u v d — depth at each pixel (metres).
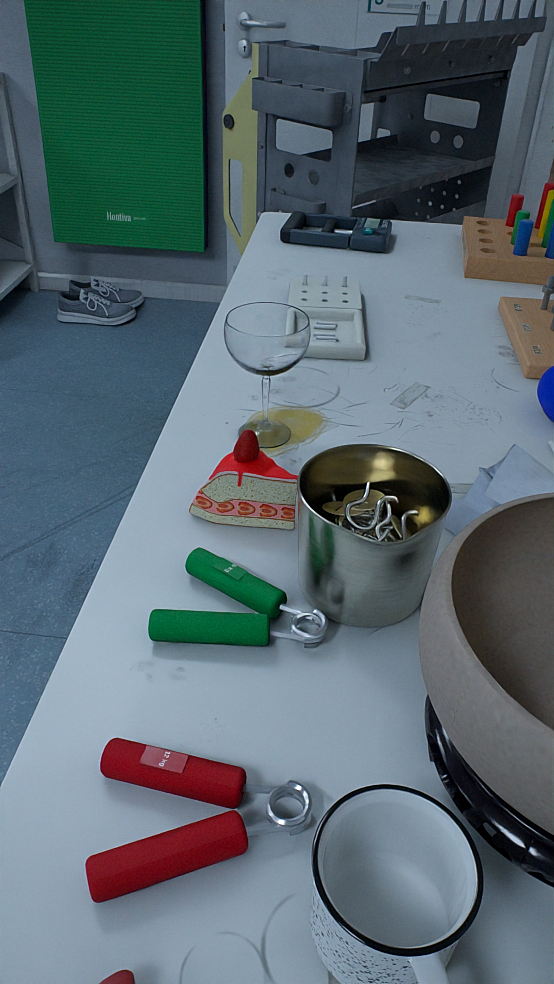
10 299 3.041
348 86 1.624
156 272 3.043
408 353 1.053
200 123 2.569
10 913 0.439
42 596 1.695
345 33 2.289
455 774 0.475
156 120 2.581
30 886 0.452
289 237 1.402
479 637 0.529
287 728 0.548
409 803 0.426
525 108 2.393
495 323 1.145
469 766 0.466
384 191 1.816
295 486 0.699
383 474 0.671
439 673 0.424
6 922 0.435
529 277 1.278
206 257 2.979
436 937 0.429
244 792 0.506
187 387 0.955
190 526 0.732
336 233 1.385
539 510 0.541
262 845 0.477
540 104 2.371
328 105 1.624
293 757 0.529
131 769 0.494
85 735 0.538
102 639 0.612
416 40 1.551
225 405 0.921
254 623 0.597
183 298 3.085
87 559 1.799
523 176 2.506
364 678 0.588
